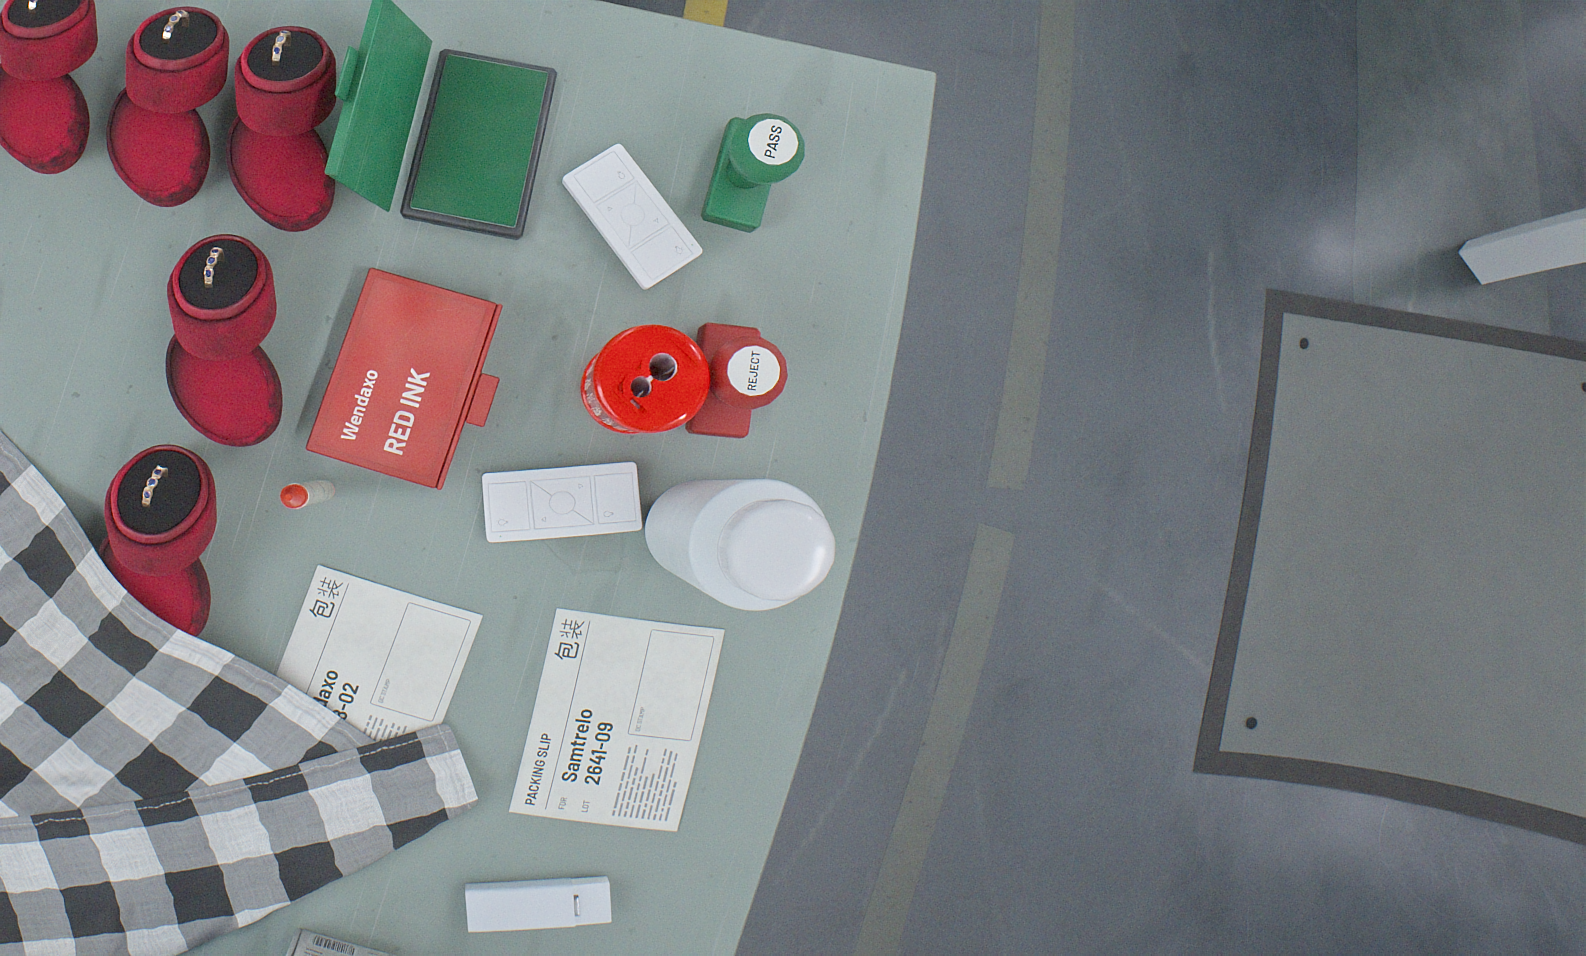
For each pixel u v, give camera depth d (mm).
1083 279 1284
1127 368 1236
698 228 533
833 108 554
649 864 411
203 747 438
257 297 483
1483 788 986
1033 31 1417
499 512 476
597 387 443
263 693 444
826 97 557
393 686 450
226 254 502
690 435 494
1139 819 1002
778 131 480
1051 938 953
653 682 448
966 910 975
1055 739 1055
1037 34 1416
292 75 516
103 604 446
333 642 459
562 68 566
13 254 534
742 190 521
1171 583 1121
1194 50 1399
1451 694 1028
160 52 521
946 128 1369
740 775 428
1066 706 1071
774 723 438
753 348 444
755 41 570
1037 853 997
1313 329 1233
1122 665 1085
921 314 1278
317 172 525
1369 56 1384
